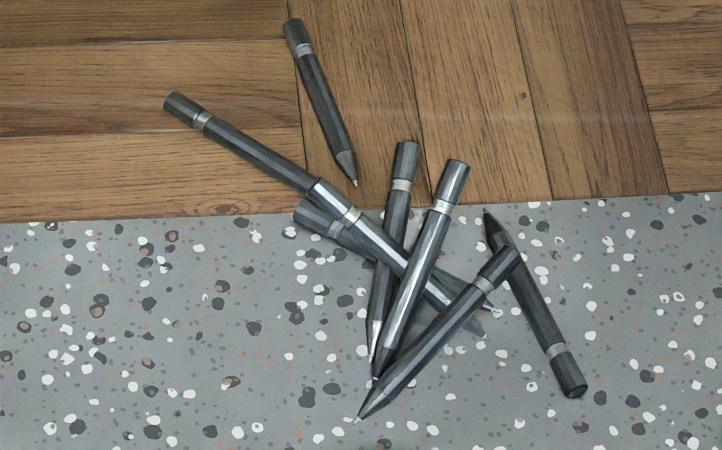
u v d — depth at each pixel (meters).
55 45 1.156
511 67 1.143
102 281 1.038
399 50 1.153
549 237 1.057
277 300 1.030
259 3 1.179
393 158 1.096
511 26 1.166
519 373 0.996
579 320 1.019
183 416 0.980
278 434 0.972
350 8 1.176
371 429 0.974
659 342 1.008
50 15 1.172
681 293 1.030
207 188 1.082
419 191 1.080
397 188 1.039
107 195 1.078
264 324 1.019
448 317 0.990
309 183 1.067
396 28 1.165
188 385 0.993
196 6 1.177
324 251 1.052
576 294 1.031
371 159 1.096
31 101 1.125
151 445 0.968
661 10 1.175
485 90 1.131
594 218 1.066
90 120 1.116
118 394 0.989
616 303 1.026
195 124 1.104
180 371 0.999
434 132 1.109
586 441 0.967
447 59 1.147
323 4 1.178
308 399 0.987
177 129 1.111
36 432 0.973
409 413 0.980
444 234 0.998
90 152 1.099
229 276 1.040
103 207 1.072
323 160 1.095
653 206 1.071
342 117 1.117
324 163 1.094
